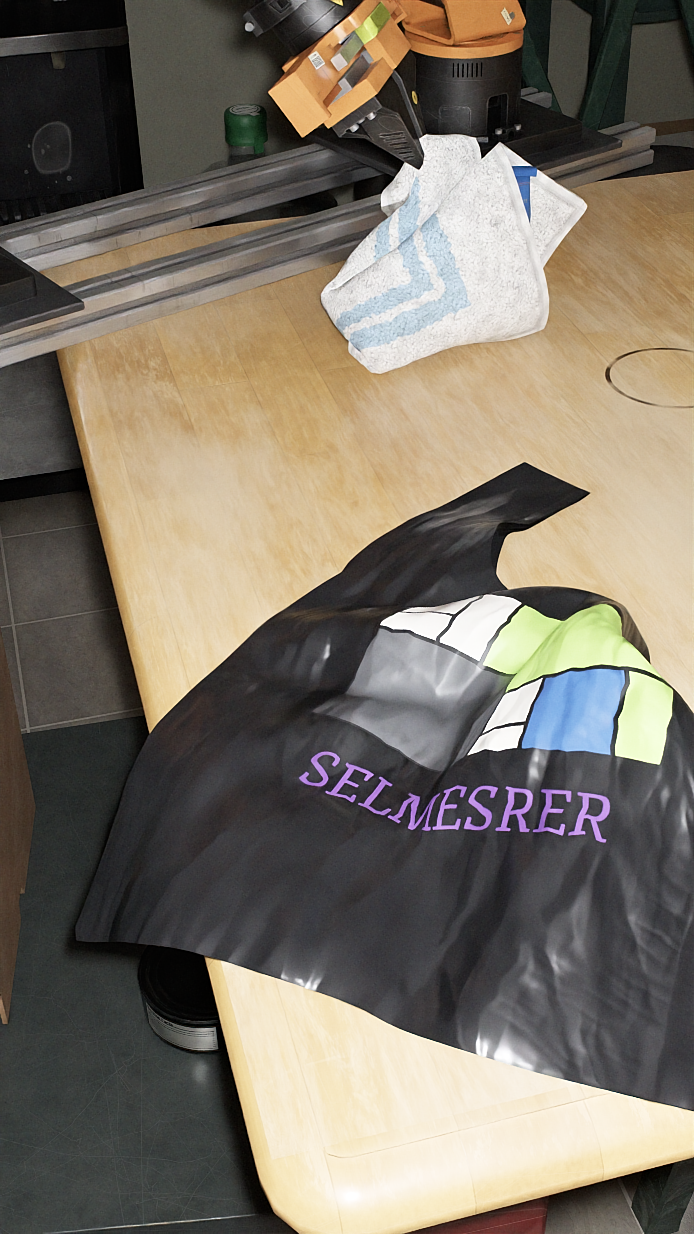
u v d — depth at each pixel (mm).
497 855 587
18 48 1916
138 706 1894
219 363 982
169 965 913
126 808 658
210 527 819
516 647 686
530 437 894
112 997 931
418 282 940
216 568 786
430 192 949
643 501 833
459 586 755
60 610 2067
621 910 560
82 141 2118
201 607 758
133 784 662
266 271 1075
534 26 2395
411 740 655
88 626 2036
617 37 1552
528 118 1217
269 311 1046
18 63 2036
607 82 1569
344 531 813
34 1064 891
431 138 938
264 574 781
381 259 950
